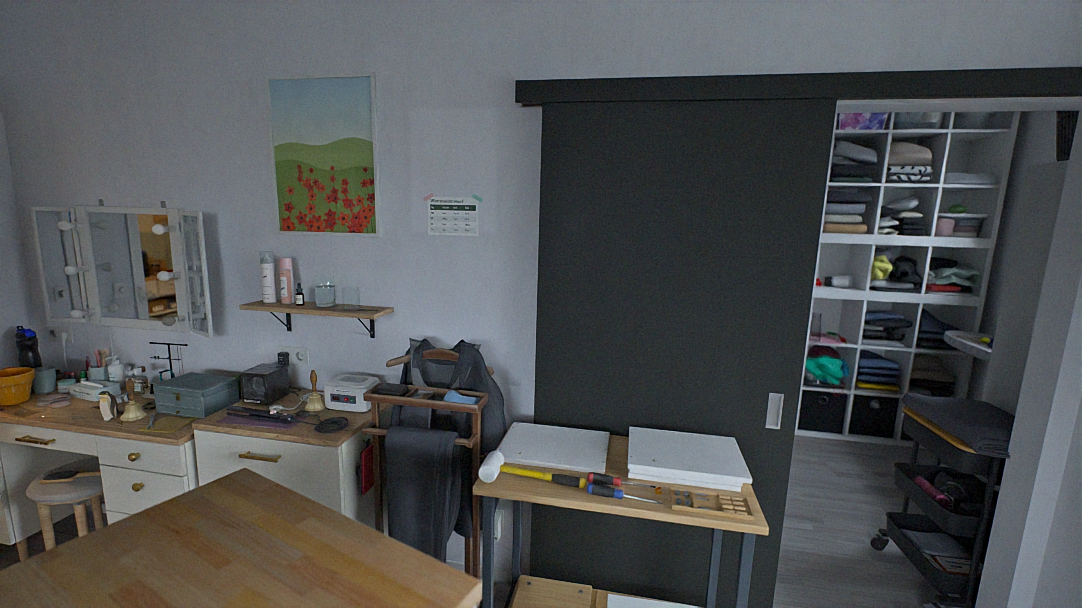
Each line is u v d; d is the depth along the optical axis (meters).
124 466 1.868
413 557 0.960
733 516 1.333
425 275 1.997
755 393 1.752
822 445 3.568
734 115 1.615
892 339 3.567
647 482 1.499
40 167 2.280
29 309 2.418
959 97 1.534
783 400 1.737
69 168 2.249
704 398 1.790
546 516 1.996
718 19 1.639
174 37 2.036
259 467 1.794
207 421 1.835
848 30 1.572
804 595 2.130
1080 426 1.614
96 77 2.141
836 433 3.685
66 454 2.253
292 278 2.049
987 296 3.390
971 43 1.516
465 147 1.877
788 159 1.605
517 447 1.666
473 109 1.847
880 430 3.635
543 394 1.910
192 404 1.964
